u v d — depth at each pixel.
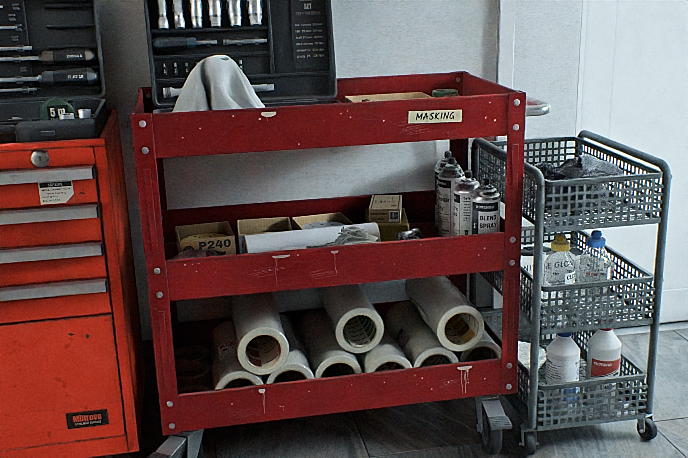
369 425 2.140
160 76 1.987
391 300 2.321
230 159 2.132
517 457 1.986
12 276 1.701
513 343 1.928
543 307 1.882
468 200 1.914
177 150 1.671
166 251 2.053
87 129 1.664
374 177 2.215
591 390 2.042
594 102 2.409
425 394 1.926
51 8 1.940
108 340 1.774
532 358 1.917
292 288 1.796
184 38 1.974
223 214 2.124
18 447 1.803
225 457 2.019
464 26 2.148
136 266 2.164
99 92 1.981
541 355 2.265
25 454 1.811
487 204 1.846
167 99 1.996
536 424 1.974
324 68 2.055
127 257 1.946
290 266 1.781
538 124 2.258
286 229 2.133
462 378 1.932
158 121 1.649
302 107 1.692
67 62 1.935
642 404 2.019
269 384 1.848
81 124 1.660
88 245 1.696
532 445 1.969
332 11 2.078
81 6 1.942
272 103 1.998
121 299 1.755
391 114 1.731
